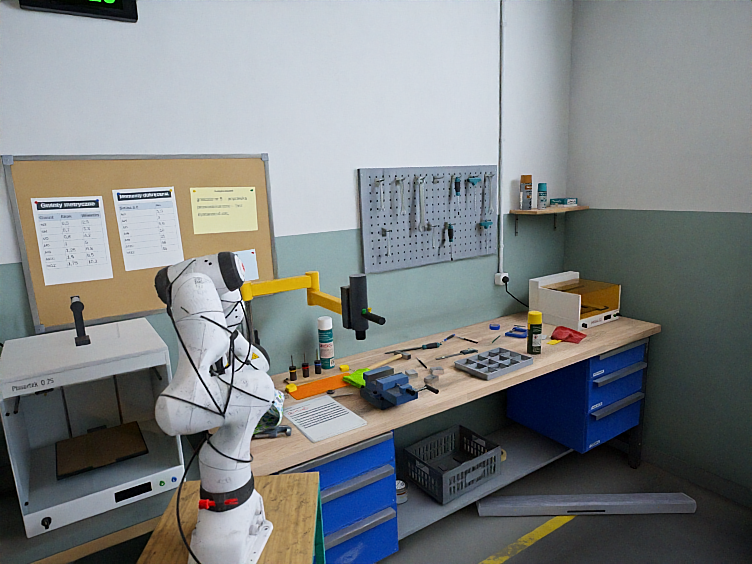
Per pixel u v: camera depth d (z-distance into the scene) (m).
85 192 1.746
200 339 1.091
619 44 2.769
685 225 2.620
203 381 1.019
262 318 2.192
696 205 2.561
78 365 1.366
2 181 1.625
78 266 1.768
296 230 2.216
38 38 1.620
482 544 2.380
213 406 1.056
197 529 1.086
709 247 2.539
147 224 1.870
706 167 2.497
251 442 1.669
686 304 2.675
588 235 3.105
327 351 2.271
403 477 2.599
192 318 1.101
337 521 1.768
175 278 1.191
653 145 2.696
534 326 2.334
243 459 1.118
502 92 2.739
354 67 2.250
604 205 2.986
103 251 1.804
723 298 2.520
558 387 2.669
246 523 1.097
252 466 1.526
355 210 2.366
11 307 1.690
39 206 1.679
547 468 2.971
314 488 1.336
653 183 2.726
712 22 2.384
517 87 2.821
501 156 2.811
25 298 1.707
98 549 1.362
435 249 2.640
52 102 1.665
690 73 2.495
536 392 2.804
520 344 2.522
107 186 1.780
